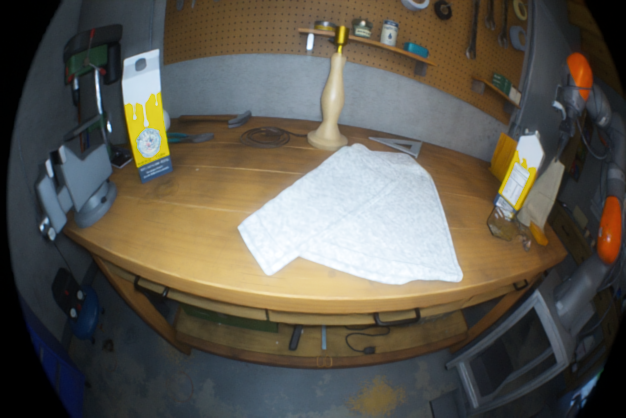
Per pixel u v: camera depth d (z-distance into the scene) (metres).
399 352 0.766
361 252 0.289
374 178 0.436
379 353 0.768
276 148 0.527
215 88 0.670
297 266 0.262
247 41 0.567
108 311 0.657
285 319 0.373
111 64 0.388
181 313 0.736
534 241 0.372
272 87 0.694
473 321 1.058
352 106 0.749
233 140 0.541
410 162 0.581
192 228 0.277
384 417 0.645
